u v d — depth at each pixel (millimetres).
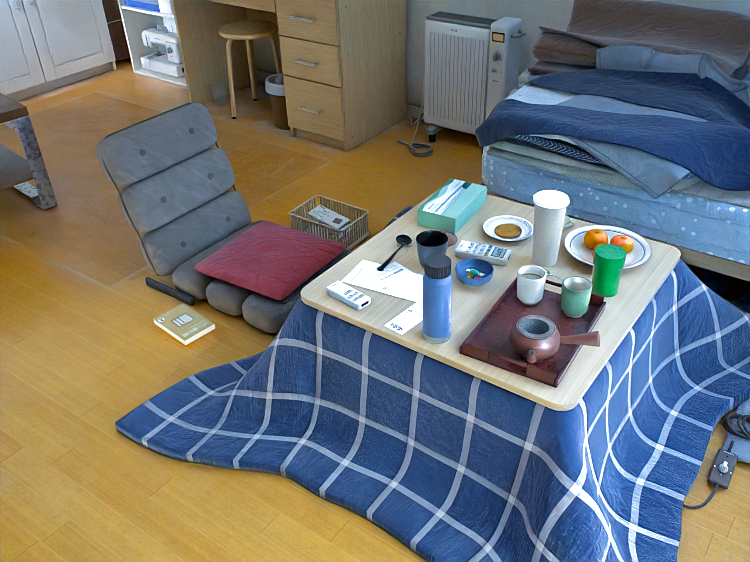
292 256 2497
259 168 3428
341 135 3495
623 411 1857
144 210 2521
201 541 1740
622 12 2842
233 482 1884
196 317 2414
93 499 1854
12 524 1800
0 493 1881
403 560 1680
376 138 3678
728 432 1956
